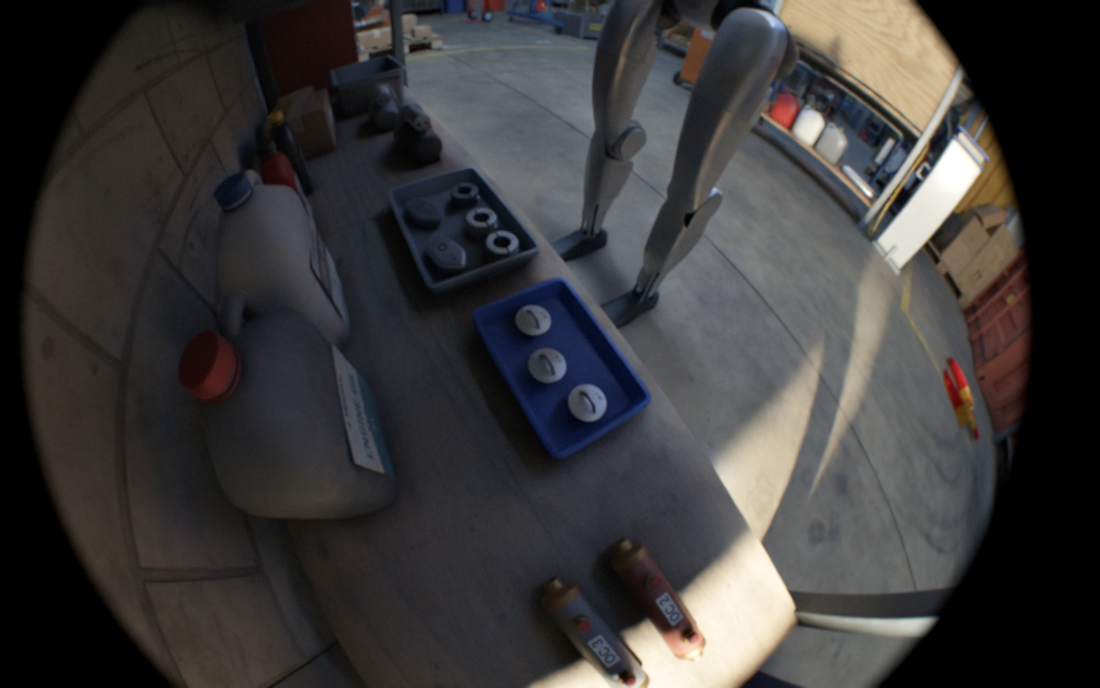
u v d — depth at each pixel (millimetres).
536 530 364
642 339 766
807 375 747
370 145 814
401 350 483
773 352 780
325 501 211
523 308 508
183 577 132
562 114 1446
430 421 430
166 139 282
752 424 662
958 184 566
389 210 653
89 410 103
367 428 329
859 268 1119
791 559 471
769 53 229
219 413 161
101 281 149
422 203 628
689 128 379
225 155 556
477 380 469
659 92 1975
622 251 922
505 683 241
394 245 597
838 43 838
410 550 334
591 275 860
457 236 616
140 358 206
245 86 713
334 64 1017
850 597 196
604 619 299
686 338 779
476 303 540
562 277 585
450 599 305
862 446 623
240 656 122
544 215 976
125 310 190
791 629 251
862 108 5964
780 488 572
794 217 1227
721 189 1223
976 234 941
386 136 846
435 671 243
